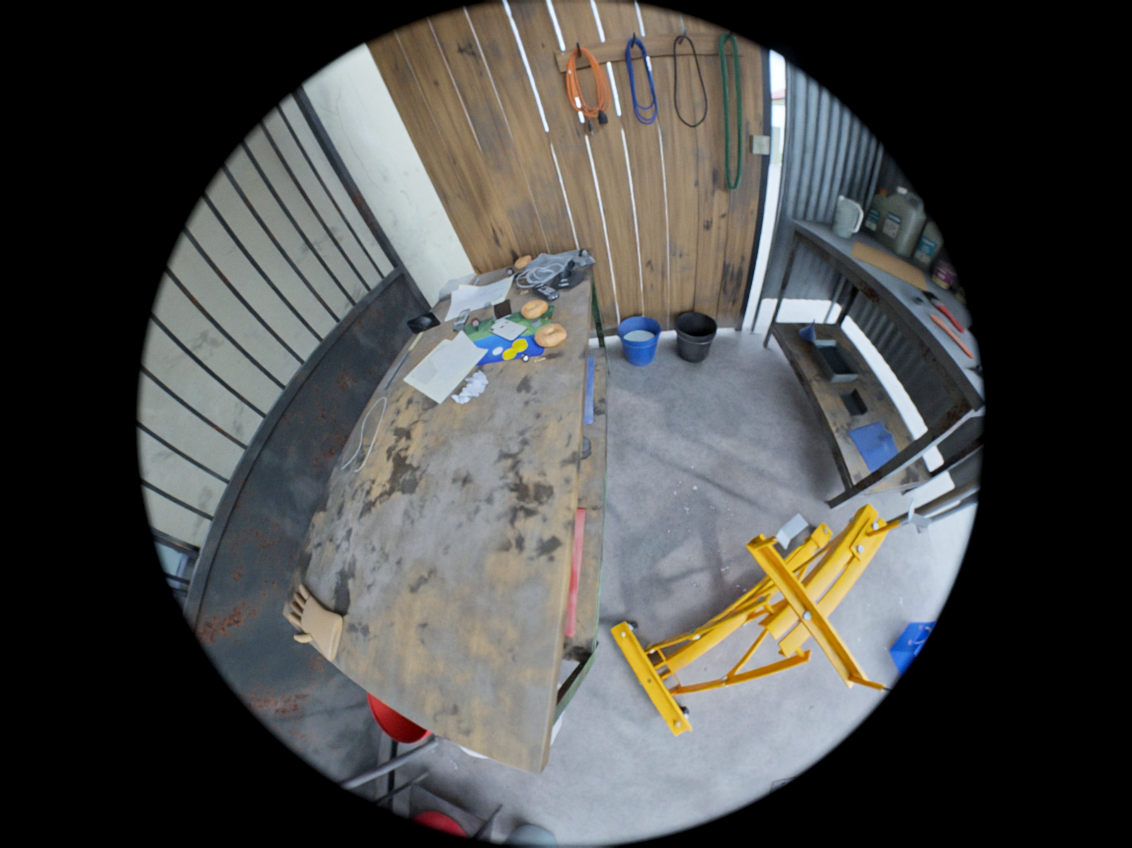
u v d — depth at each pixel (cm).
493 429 57.3
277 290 55.3
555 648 30.3
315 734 36.5
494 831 35.0
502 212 117.0
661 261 130.8
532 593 35.8
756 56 33.8
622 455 132.4
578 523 98.2
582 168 95.3
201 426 37.8
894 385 99.1
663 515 109.5
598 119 69.8
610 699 70.5
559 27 40.3
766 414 120.9
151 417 22.7
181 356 30.7
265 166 38.7
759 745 41.9
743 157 74.2
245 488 47.1
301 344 72.0
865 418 81.6
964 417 23.6
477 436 57.3
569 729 65.5
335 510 56.3
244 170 32.1
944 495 27.6
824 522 82.2
